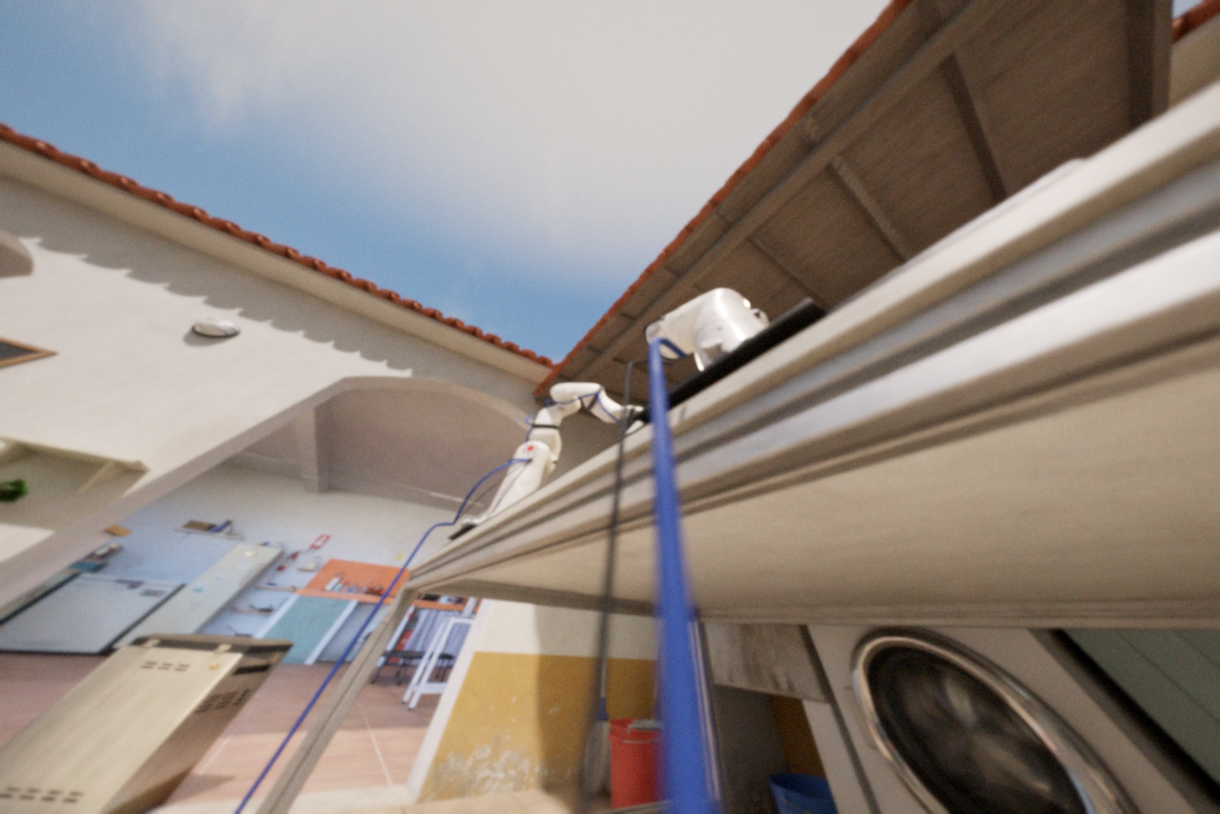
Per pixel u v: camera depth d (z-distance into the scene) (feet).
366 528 19.359
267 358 6.559
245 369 6.160
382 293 8.722
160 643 3.746
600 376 9.358
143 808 3.031
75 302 5.502
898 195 5.419
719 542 1.313
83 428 4.408
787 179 4.637
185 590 13.129
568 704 4.919
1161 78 4.134
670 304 6.369
